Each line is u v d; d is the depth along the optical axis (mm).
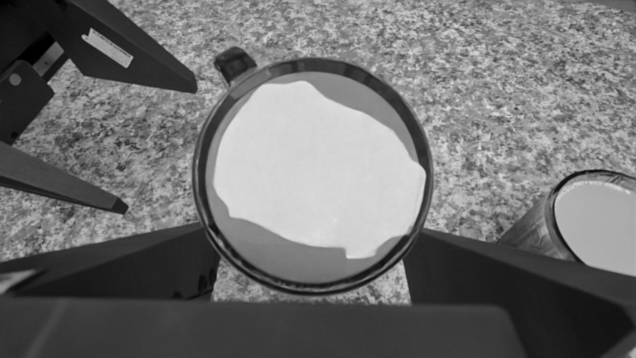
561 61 424
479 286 75
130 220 330
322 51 444
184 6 500
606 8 474
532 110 386
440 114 386
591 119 377
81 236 322
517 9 477
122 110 401
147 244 75
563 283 50
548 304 53
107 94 414
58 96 415
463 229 317
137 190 346
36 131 388
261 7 494
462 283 83
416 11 481
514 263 65
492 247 85
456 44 444
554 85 404
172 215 331
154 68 191
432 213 326
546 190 335
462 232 315
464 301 82
